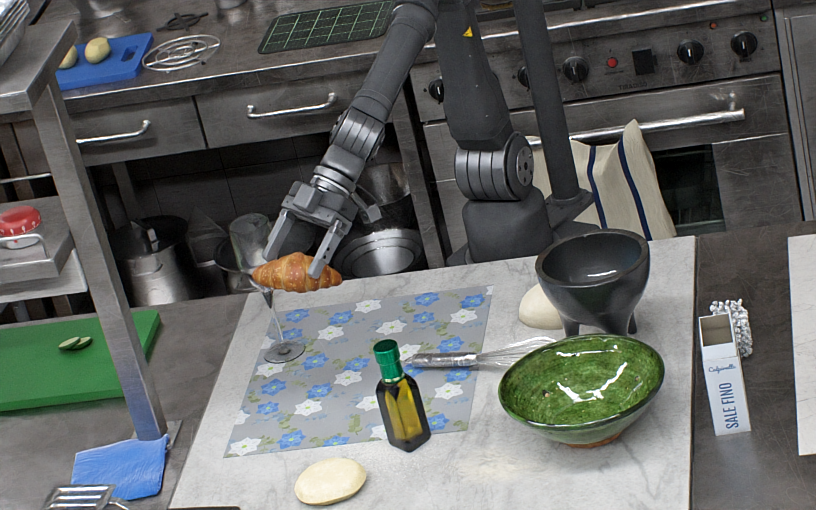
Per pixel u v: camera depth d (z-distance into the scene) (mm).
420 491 3231
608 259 3459
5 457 3579
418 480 3258
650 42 4710
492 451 3284
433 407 3427
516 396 3280
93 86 4950
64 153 3270
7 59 3229
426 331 3642
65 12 5432
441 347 3585
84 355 3791
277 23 5041
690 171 5196
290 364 3643
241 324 3806
